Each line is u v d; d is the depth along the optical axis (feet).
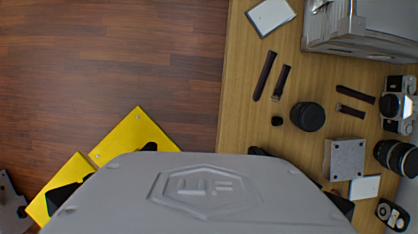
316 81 1.589
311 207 0.215
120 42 4.013
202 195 0.230
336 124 1.638
